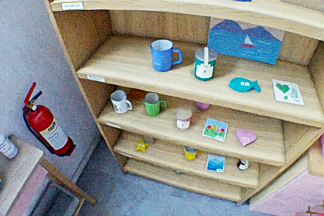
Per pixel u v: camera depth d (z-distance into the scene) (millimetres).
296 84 617
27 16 815
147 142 1262
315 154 647
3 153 729
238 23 671
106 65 762
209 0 416
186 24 786
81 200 1228
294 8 398
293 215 1072
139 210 1365
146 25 854
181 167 1127
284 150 782
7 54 765
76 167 1529
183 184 1376
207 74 638
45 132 943
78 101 1413
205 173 1088
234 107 602
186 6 418
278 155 770
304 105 556
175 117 964
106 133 1118
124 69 734
